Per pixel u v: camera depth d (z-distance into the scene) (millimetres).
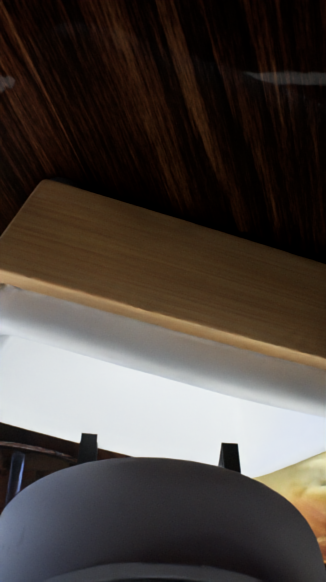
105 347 241
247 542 186
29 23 204
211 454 327
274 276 269
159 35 202
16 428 506
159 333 250
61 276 238
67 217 251
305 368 263
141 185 261
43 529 189
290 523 200
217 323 249
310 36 196
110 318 246
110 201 261
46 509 195
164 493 194
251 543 186
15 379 308
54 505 195
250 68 208
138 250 254
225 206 265
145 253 254
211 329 248
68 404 313
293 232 273
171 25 199
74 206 255
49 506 195
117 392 318
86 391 315
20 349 308
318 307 268
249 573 177
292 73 208
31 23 204
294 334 258
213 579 155
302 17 191
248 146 237
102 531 183
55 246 243
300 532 200
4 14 202
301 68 206
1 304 237
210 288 256
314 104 217
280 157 239
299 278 272
